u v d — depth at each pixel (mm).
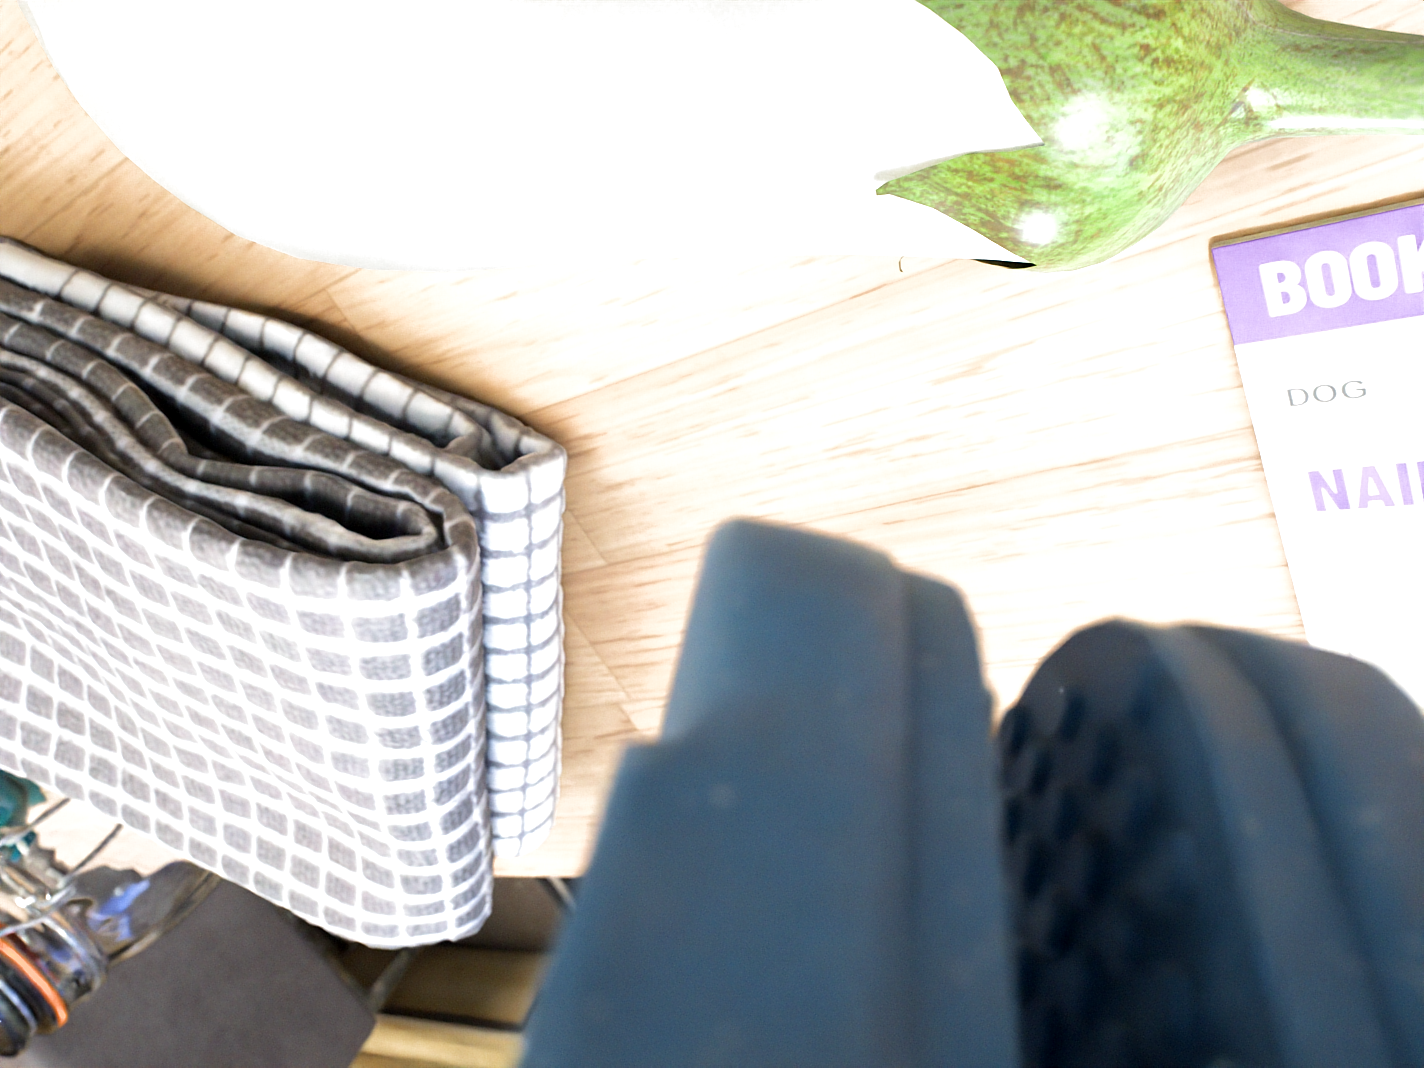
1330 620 210
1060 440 214
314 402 262
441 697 254
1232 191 176
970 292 204
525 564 269
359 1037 2474
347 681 248
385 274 266
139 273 305
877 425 230
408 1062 2942
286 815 305
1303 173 171
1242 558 213
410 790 272
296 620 236
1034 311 201
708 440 253
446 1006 2727
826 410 233
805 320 223
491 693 295
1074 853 51
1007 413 216
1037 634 245
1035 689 62
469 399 279
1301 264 176
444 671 250
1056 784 55
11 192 307
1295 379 187
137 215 291
